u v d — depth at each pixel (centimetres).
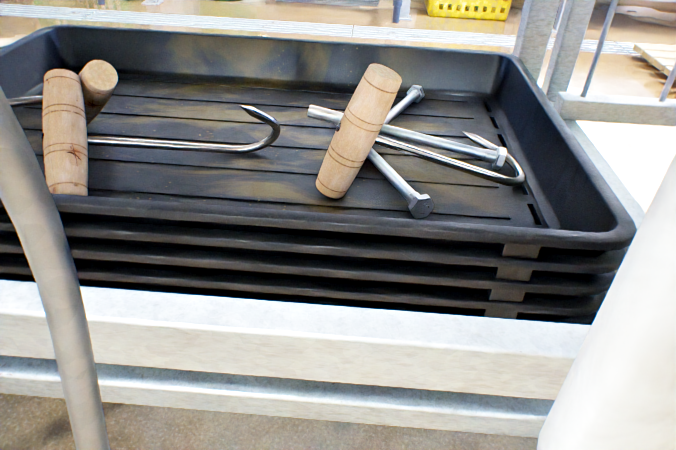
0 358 40.0
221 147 49.6
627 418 7.8
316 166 49.6
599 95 70.9
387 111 40.0
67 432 52.9
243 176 47.5
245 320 22.0
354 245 34.7
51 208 12.5
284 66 66.6
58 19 174.3
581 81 146.4
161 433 53.2
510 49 168.6
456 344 21.5
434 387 22.9
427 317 22.7
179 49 66.4
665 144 114.9
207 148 48.9
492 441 54.1
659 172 104.1
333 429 54.4
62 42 66.4
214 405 39.2
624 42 181.7
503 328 22.3
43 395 39.9
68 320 13.6
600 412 7.8
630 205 53.6
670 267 6.3
